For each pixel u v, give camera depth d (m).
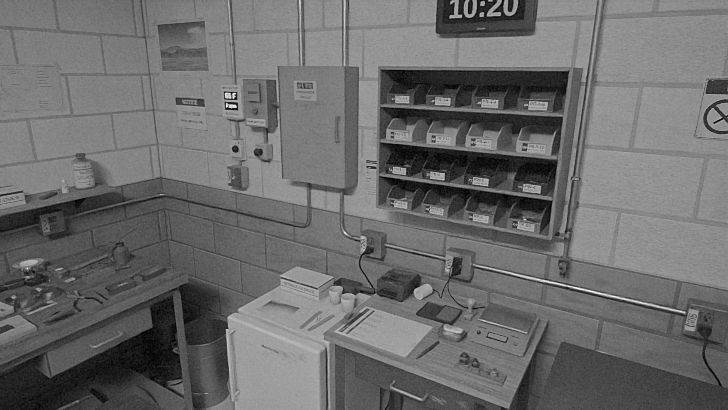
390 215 1.999
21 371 2.301
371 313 1.746
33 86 2.153
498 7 1.529
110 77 2.450
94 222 2.497
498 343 1.526
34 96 2.163
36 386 2.372
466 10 1.585
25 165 2.178
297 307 1.990
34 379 2.359
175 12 2.408
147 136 2.683
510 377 1.395
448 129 1.740
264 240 2.453
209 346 2.489
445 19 1.630
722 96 1.313
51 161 2.271
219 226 2.619
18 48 2.083
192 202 2.698
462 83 1.693
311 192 2.202
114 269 2.173
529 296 1.752
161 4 2.450
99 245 2.540
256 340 1.859
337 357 1.647
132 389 2.415
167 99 2.603
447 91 1.708
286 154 2.097
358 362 1.614
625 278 1.561
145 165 2.701
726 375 1.470
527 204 1.654
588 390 1.416
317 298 2.050
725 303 1.427
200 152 2.558
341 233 2.165
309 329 1.823
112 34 2.427
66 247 2.393
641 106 1.424
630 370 1.513
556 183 1.427
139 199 2.678
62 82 2.257
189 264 2.855
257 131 2.296
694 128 1.364
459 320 1.711
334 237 2.193
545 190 1.450
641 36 1.383
